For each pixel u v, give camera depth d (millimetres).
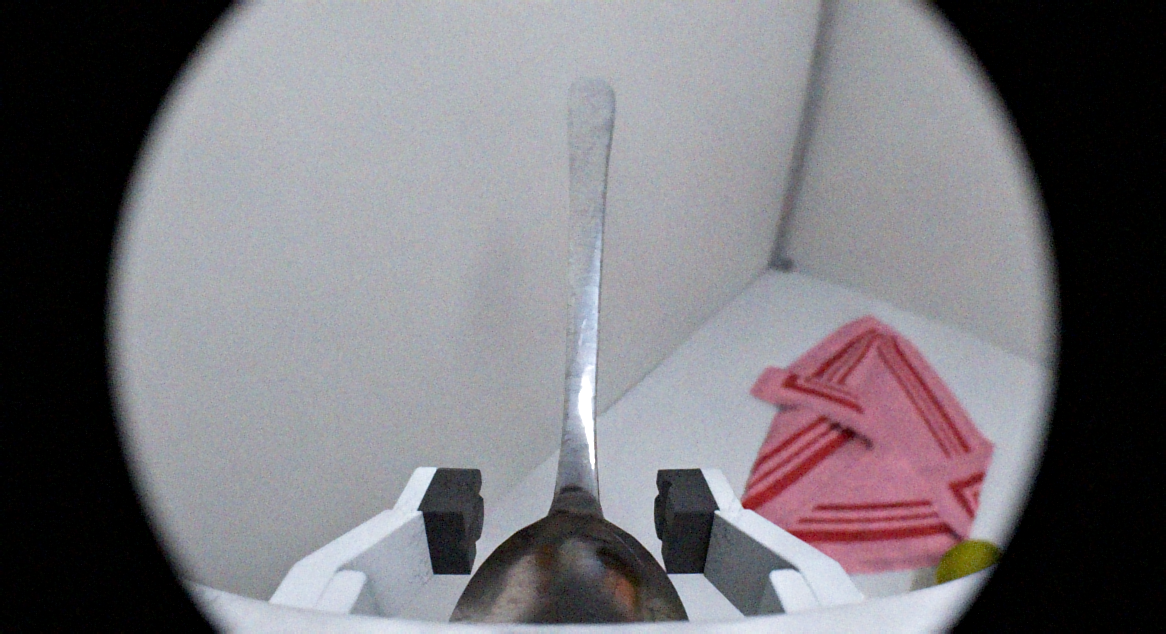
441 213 249
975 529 358
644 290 472
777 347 605
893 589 328
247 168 166
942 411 487
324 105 179
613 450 471
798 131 646
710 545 84
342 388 244
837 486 416
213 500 205
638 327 497
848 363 553
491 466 388
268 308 196
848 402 481
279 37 153
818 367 564
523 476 438
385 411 275
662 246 462
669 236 465
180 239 155
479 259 284
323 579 61
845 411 471
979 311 587
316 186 191
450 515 81
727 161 499
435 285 266
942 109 508
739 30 406
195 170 150
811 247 745
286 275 197
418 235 243
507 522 405
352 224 212
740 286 720
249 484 219
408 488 86
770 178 629
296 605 55
